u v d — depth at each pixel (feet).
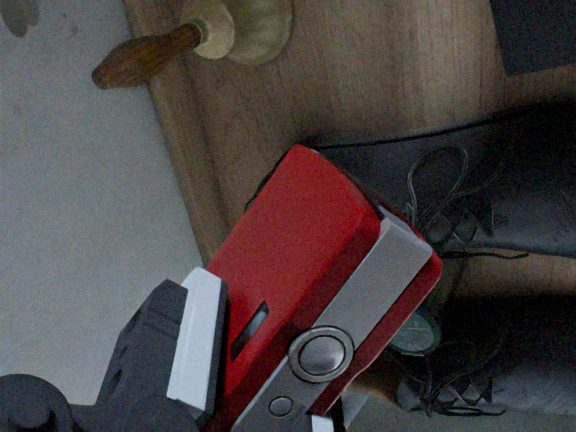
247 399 0.322
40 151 1.264
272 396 0.319
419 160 1.155
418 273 0.306
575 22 0.733
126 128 1.478
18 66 1.197
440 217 1.122
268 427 0.327
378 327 0.315
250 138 1.597
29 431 0.214
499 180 1.103
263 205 0.424
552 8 0.738
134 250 1.550
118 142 1.460
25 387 0.229
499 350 1.345
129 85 1.067
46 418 0.219
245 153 1.635
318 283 0.298
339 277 0.298
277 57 1.416
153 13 1.437
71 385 1.410
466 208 1.118
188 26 1.198
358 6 1.247
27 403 0.219
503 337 1.337
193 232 1.736
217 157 1.699
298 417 0.328
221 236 1.793
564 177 1.074
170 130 1.553
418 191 1.140
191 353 0.307
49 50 1.257
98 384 1.488
